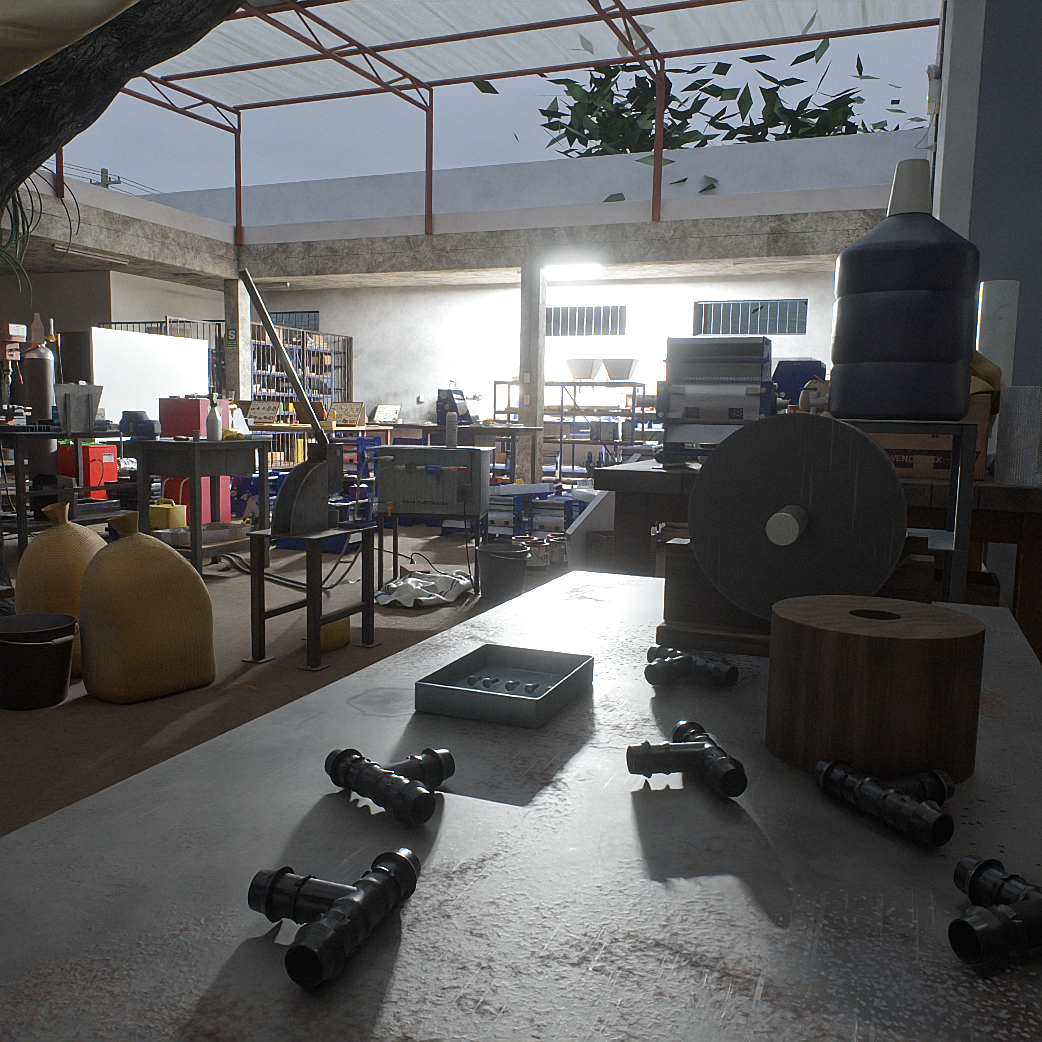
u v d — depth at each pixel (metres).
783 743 0.552
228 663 3.677
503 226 11.429
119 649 3.098
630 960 0.348
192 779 0.508
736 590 0.798
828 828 0.463
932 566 0.758
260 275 12.805
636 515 2.664
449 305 15.071
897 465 2.466
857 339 1.853
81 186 10.411
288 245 12.591
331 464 3.809
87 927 0.363
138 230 11.218
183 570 3.276
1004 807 0.493
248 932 0.361
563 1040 0.303
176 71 11.267
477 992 0.327
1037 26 4.581
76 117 4.085
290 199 15.972
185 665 3.260
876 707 0.511
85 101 4.060
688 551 0.832
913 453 2.450
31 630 3.262
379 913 0.357
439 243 11.768
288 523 3.710
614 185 13.884
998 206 4.720
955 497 2.044
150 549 3.205
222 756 0.542
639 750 0.516
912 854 0.437
